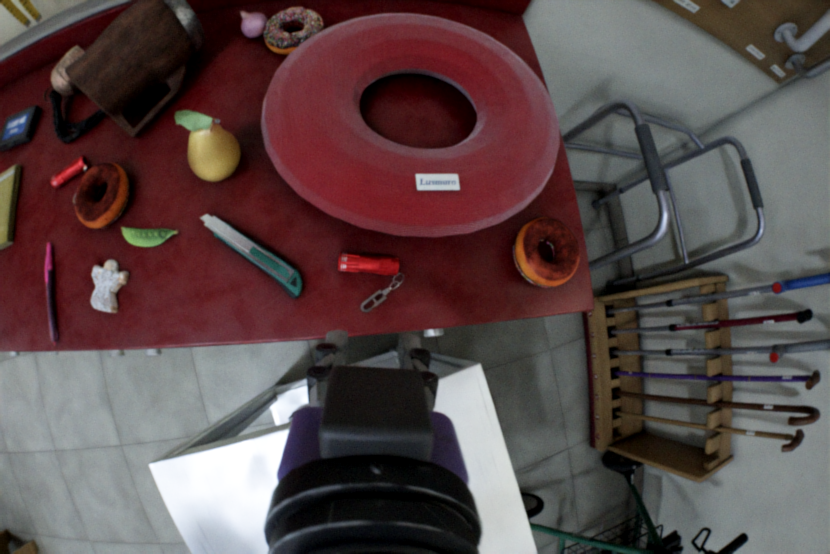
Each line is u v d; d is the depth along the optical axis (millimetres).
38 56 295
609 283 1432
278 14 386
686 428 1081
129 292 338
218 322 359
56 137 327
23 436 841
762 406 677
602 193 1519
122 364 1030
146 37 270
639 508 922
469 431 430
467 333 1303
